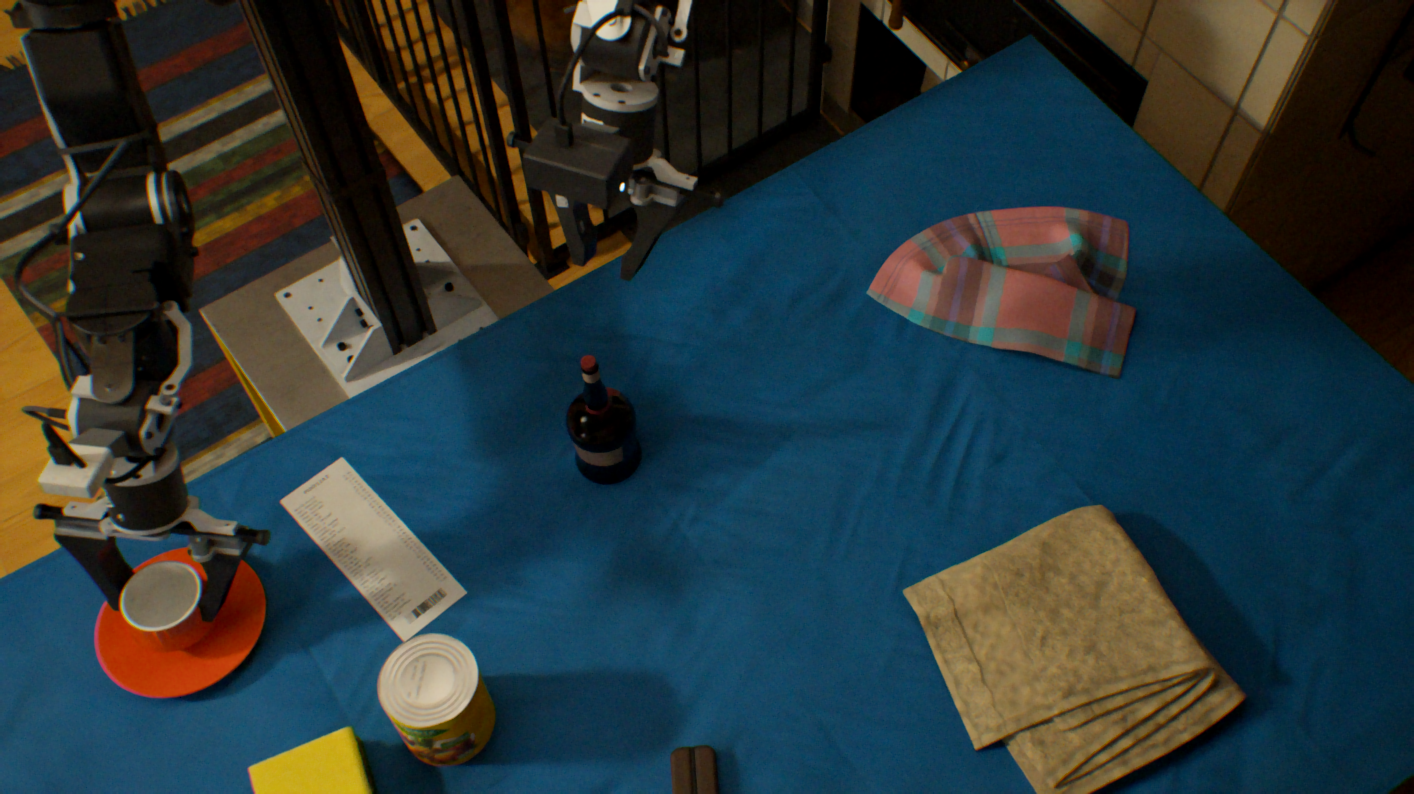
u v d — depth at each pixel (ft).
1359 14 5.313
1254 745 4.041
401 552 4.329
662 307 4.767
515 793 3.975
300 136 4.867
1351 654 4.172
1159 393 4.598
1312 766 4.014
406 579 4.286
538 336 4.711
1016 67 5.280
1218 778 3.996
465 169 8.403
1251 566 4.304
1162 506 4.401
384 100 8.658
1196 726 4.012
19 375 7.714
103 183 4.071
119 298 3.774
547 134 3.509
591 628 4.208
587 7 3.480
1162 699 4.021
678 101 8.653
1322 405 4.575
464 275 6.123
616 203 8.276
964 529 4.363
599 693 4.112
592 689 4.118
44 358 7.766
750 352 4.679
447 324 5.952
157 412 3.653
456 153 8.010
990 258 4.849
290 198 8.275
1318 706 4.097
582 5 3.483
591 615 4.228
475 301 5.955
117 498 3.763
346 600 4.257
